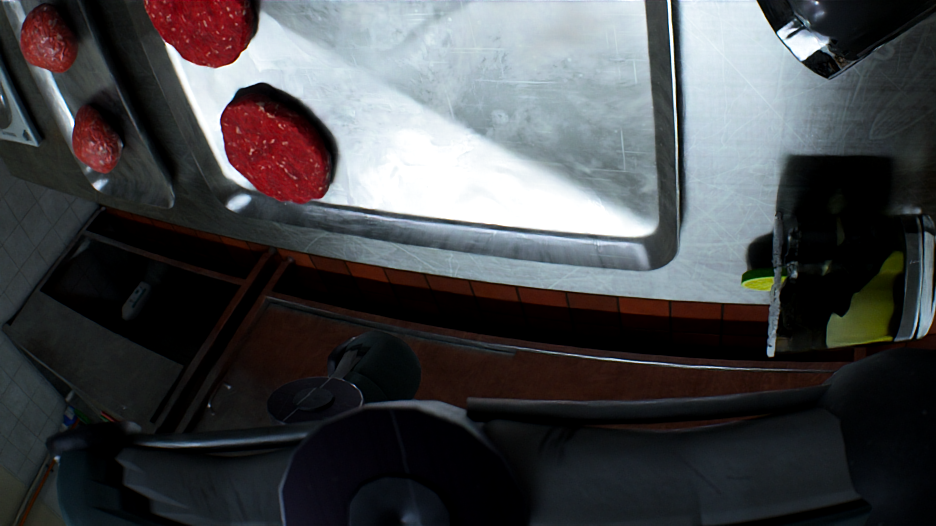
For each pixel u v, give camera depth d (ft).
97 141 1.755
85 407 7.429
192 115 1.641
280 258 7.692
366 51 1.351
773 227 1.322
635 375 5.573
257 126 1.524
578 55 1.212
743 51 1.120
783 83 1.130
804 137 1.178
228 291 7.350
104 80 1.733
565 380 5.670
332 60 1.394
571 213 1.446
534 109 1.312
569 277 1.590
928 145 1.099
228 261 8.243
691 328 6.223
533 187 1.433
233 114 1.524
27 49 1.540
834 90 1.104
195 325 8.520
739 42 1.112
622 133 1.284
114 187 2.035
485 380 5.889
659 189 1.333
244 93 1.544
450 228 1.572
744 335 6.099
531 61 1.249
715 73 1.161
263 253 7.520
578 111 1.284
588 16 1.161
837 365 5.097
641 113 1.244
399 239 1.599
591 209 1.422
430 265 1.724
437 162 1.475
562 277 1.597
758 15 1.073
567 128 1.315
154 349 8.845
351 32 1.334
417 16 1.265
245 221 1.899
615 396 5.430
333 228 1.662
